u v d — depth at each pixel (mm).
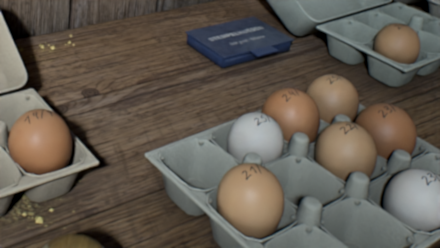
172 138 512
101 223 417
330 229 402
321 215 385
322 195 434
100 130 515
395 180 409
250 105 568
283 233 376
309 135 465
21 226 410
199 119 541
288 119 461
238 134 446
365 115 466
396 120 453
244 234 382
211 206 393
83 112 538
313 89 506
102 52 642
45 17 681
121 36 679
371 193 424
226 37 660
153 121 533
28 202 431
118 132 515
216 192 408
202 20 734
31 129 412
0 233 403
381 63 611
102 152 489
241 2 793
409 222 396
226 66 627
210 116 547
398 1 805
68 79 587
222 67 626
